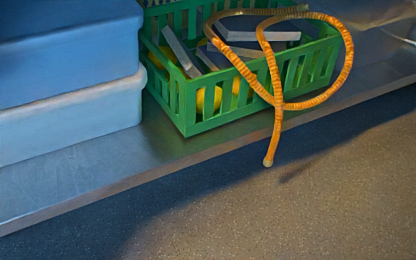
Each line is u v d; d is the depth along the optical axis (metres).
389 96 1.323
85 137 0.787
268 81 0.957
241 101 0.824
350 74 1.018
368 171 1.069
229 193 0.991
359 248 0.895
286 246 0.890
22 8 0.672
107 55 0.696
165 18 0.951
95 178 0.727
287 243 0.896
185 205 0.958
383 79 1.009
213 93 0.763
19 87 0.652
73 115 0.736
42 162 0.749
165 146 0.796
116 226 0.906
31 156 0.751
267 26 0.868
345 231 0.927
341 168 1.073
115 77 0.737
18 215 0.661
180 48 0.865
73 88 0.706
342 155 1.109
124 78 0.752
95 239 0.879
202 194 0.985
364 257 0.879
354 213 0.966
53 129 0.735
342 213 0.964
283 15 0.888
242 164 1.065
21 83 0.649
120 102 0.772
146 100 0.899
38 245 0.861
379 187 1.030
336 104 0.937
